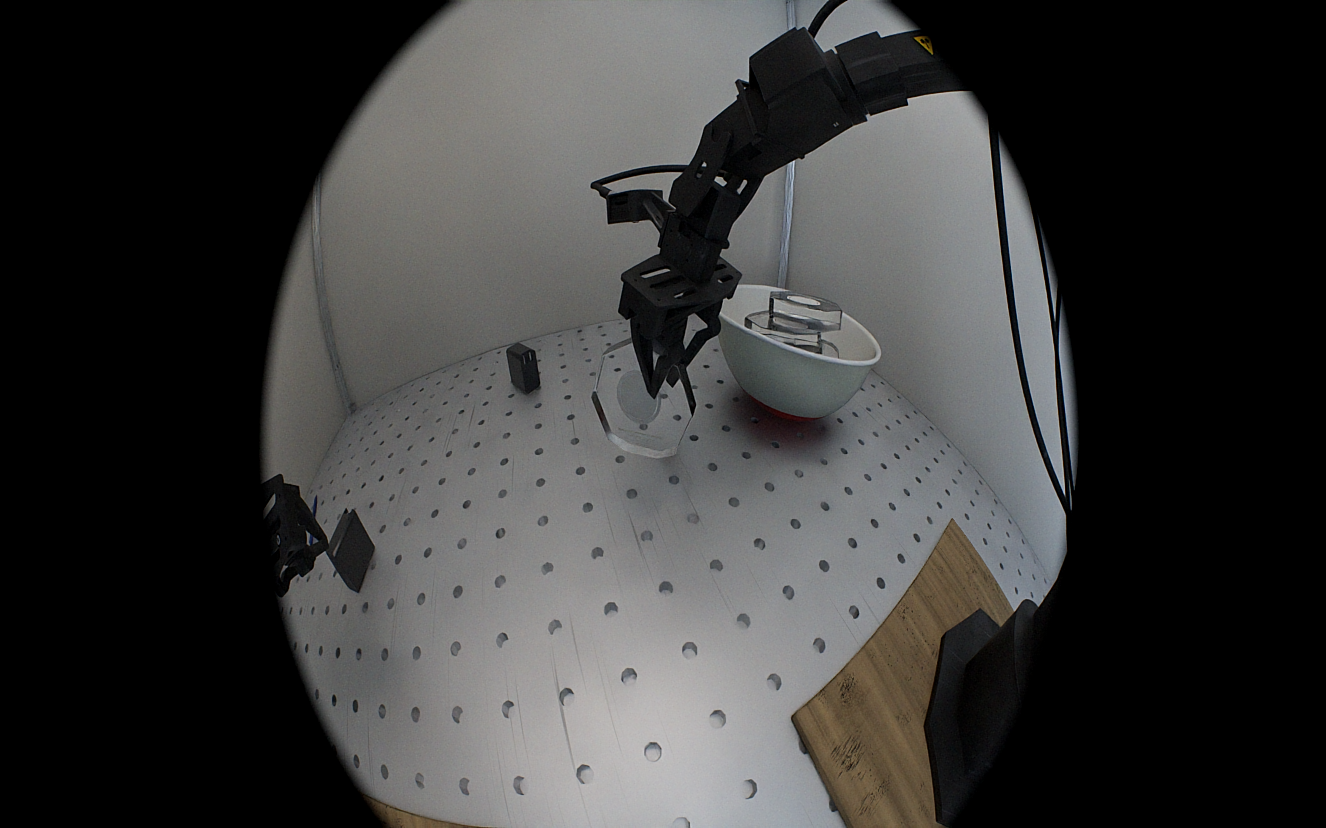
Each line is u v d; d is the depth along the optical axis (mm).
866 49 61
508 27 247
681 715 177
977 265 268
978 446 343
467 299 533
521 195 485
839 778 120
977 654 121
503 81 327
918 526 282
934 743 102
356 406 462
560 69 366
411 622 187
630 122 491
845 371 308
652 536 293
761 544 289
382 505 277
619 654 208
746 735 164
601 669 198
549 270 593
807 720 156
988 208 194
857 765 123
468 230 464
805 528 294
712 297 236
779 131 131
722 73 475
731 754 155
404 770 92
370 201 284
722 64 460
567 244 582
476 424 410
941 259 349
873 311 560
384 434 389
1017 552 207
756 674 196
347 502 264
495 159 417
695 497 324
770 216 727
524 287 586
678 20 366
